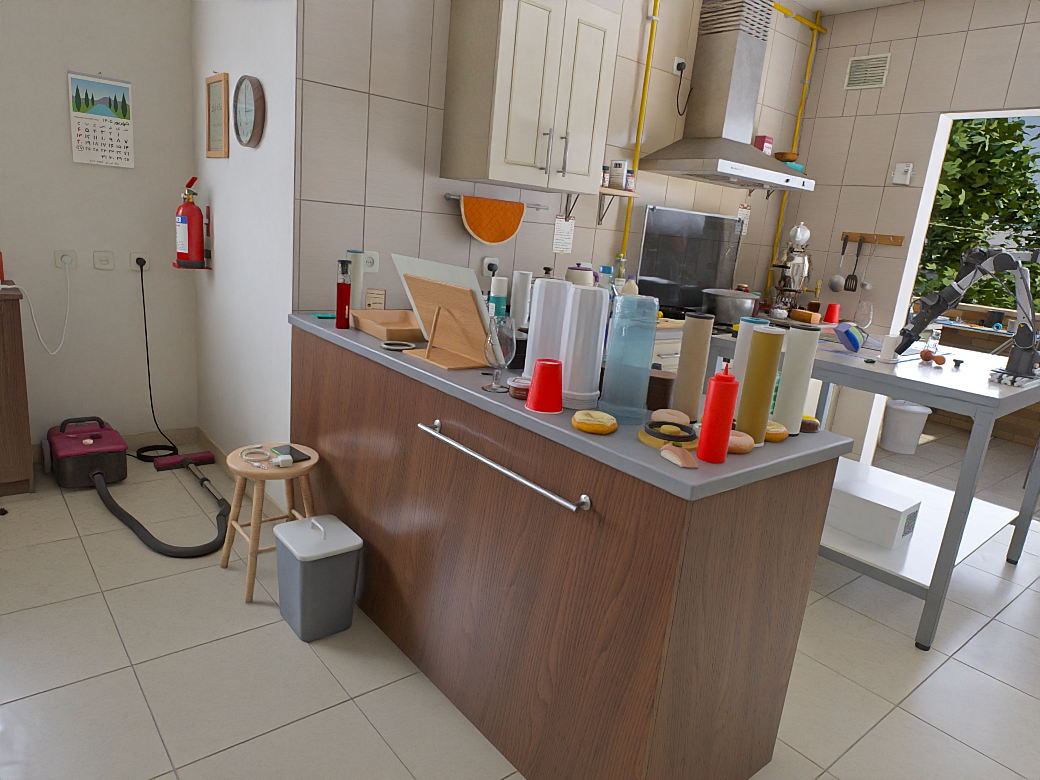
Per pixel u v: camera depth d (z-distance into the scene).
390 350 2.039
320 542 2.086
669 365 3.108
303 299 2.543
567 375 1.583
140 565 2.427
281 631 2.136
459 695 1.861
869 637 2.428
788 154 4.095
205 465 3.365
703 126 3.543
